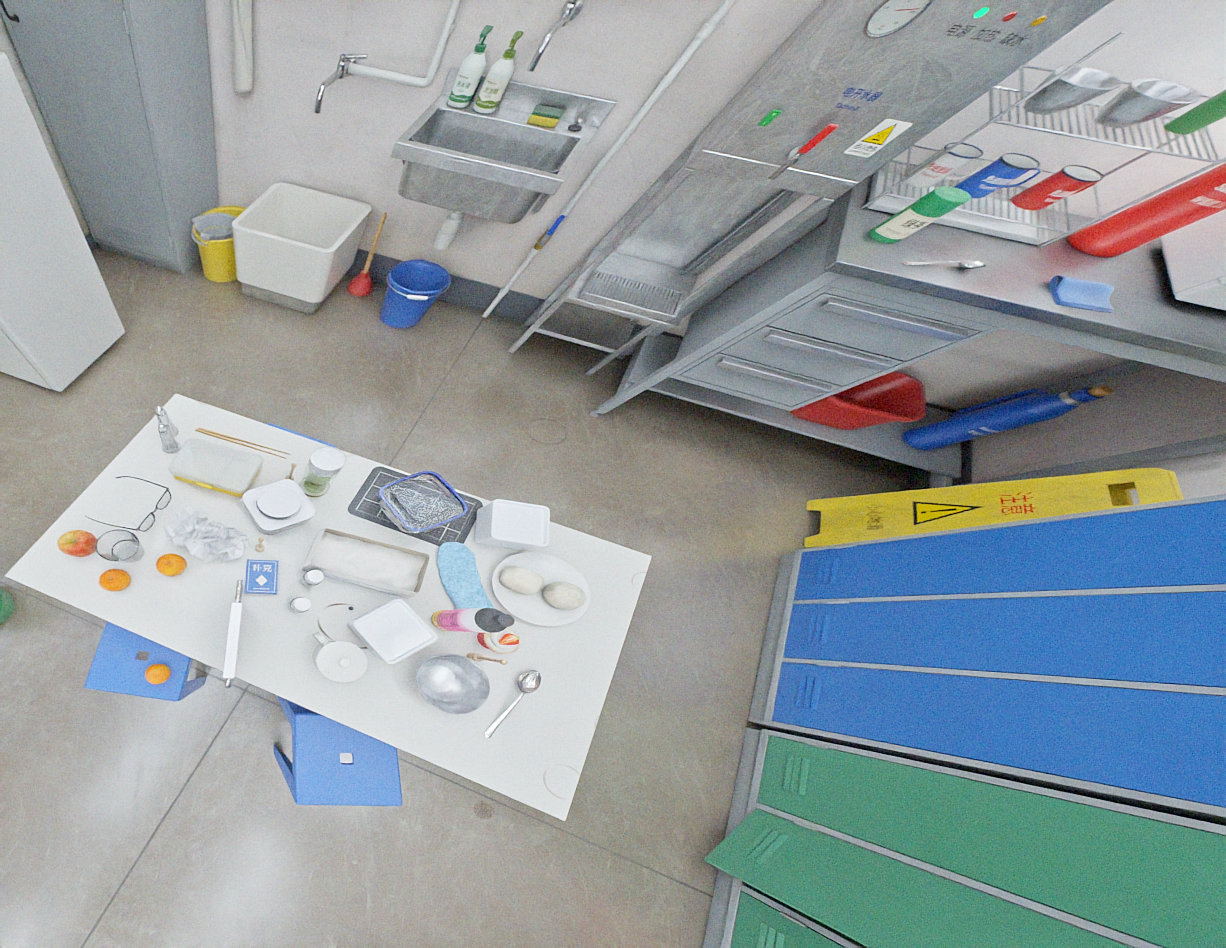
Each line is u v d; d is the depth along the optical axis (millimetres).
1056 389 1482
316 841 1274
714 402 1721
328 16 1361
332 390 1933
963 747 987
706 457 1807
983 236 1112
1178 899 706
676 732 1395
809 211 1190
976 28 854
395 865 1253
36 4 1329
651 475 1771
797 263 1309
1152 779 781
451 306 2144
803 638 1394
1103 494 1163
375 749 984
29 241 1342
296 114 1649
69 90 1540
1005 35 849
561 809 702
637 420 1879
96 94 1516
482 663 791
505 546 864
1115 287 1041
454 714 757
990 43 863
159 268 2239
